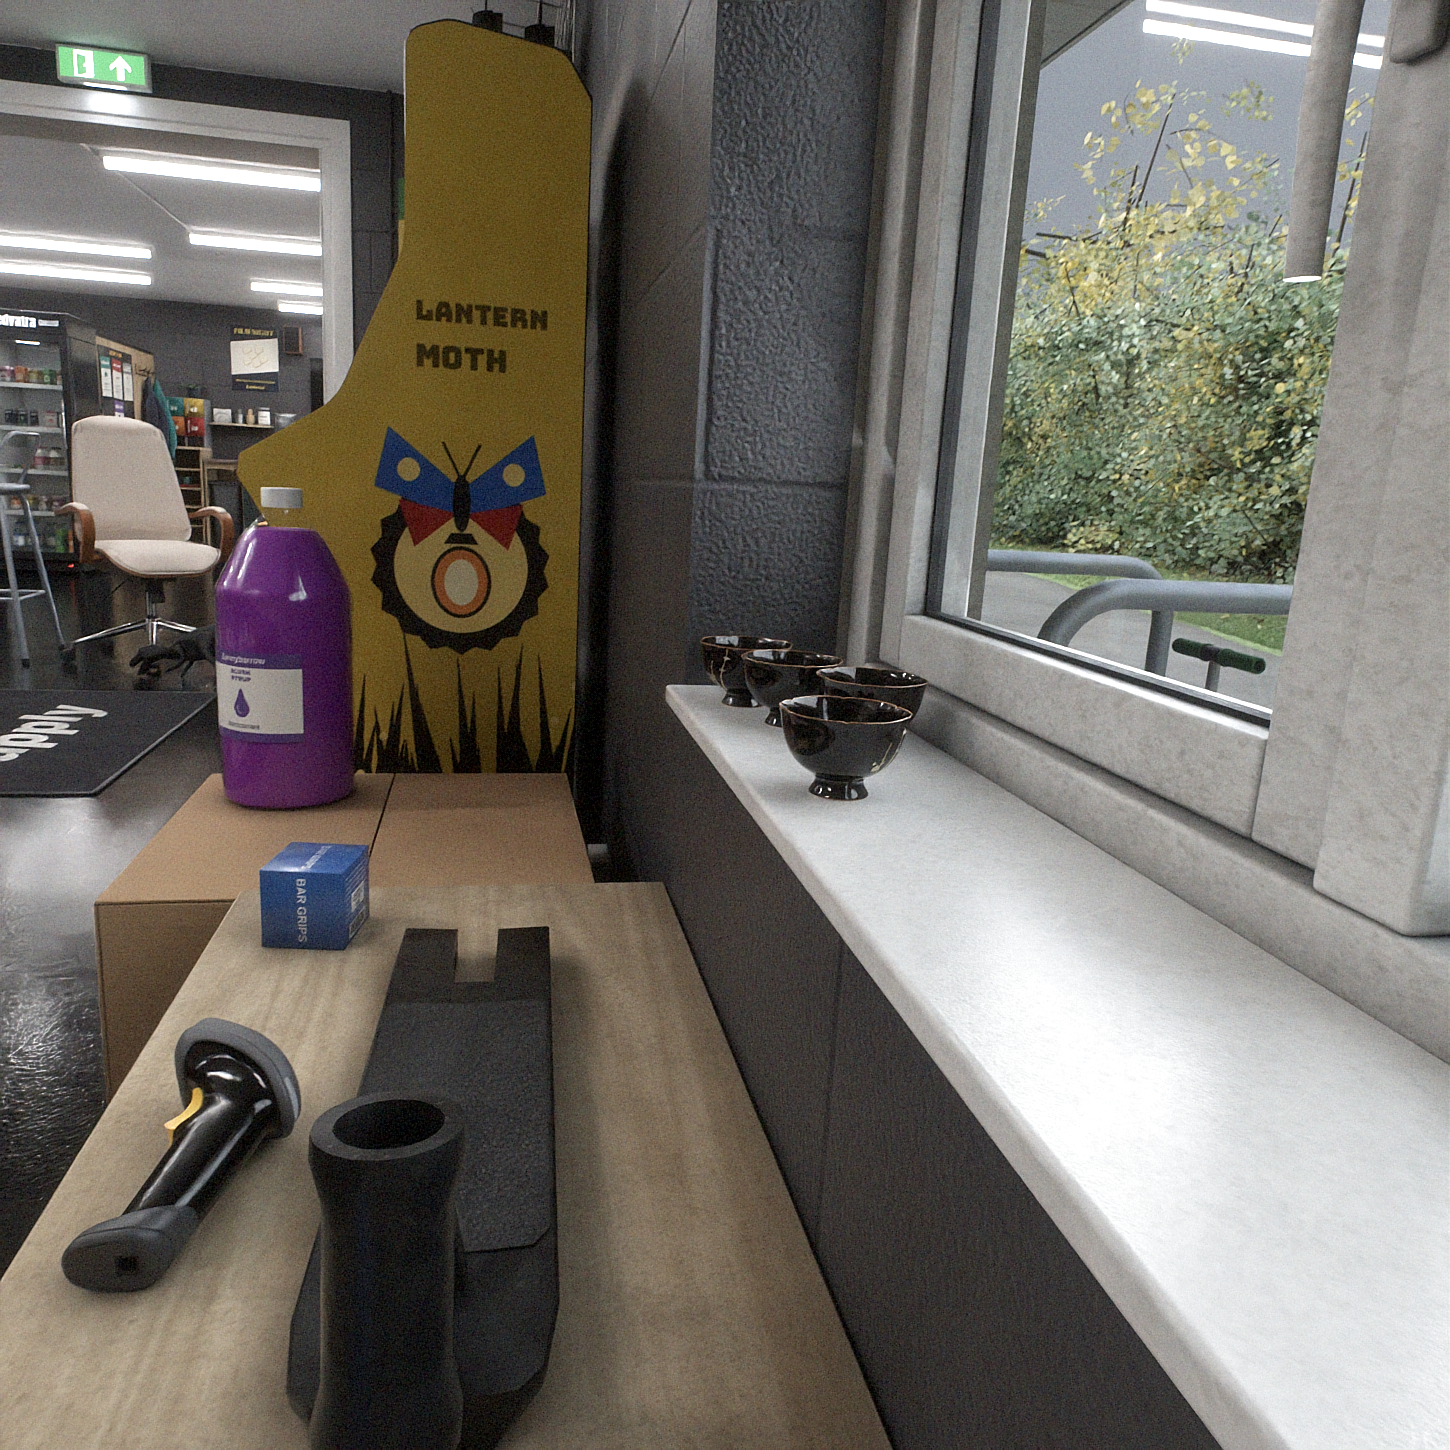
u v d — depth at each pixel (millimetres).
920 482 930
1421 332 403
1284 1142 331
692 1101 727
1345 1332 254
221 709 1338
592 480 2055
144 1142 651
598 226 1992
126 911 1052
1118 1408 310
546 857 1235
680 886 1042
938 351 909
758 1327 534
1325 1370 243
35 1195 1337
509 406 1612
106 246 7389
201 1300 531
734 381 984
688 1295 552
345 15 3459
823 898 532
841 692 777
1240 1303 262
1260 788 505
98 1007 1798
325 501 1590
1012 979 433
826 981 584
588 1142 675
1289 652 487
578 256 1585
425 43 1487
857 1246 530
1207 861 520
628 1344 519
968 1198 408
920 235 920
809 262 974
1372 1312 261
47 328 7600
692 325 1012
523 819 1367
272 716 1313
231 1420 466
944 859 573
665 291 1179
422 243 1540
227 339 10160
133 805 2841
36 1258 552
